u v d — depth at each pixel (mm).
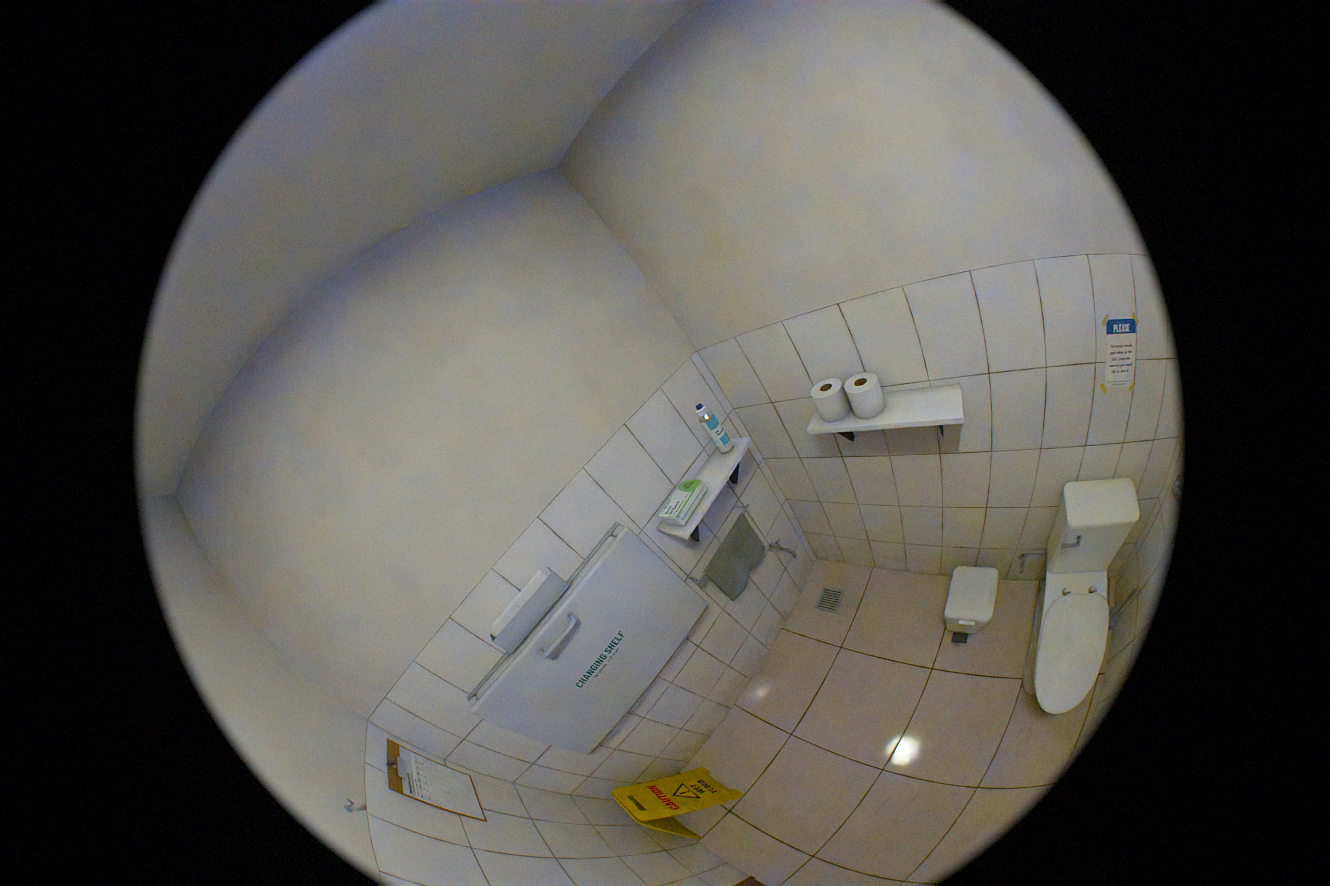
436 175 515
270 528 374
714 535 1263
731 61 377
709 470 1180
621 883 272
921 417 677
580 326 963
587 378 973
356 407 571
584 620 828
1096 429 289
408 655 578
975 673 656
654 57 431
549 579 815
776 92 408
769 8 187
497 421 807
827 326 839
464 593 712
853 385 821
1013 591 760
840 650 1251
